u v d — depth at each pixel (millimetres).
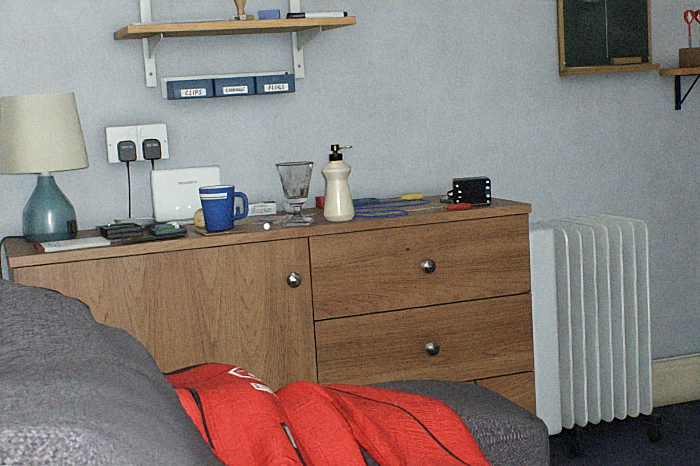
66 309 1233
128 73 2674
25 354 1117
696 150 3241
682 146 3224
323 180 2868
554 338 2818
